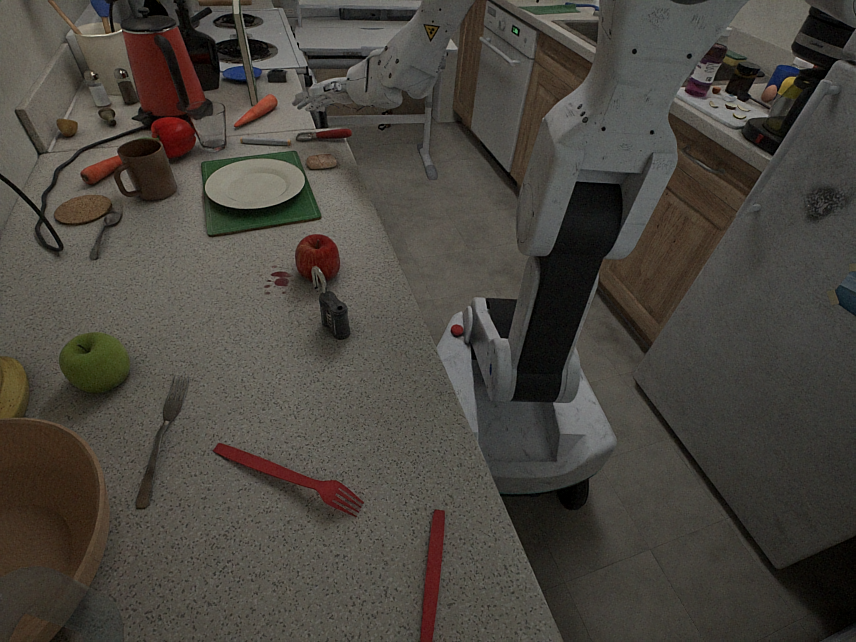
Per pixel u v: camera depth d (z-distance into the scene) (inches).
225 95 50.64
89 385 22.59
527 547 53.97
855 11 20.62
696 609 50.37
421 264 88.42
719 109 56.28
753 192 44.24
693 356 58.28
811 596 51.85
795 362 45.73
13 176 35.44
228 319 27.87
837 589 52.50
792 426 47.24
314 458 22.09
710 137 54.48
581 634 48.16
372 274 31.51
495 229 97.95
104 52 45.97
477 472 22.13
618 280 77.59
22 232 32.33
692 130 57.98
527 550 53.74
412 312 29.25
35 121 38.77
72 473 19.26
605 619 49.25
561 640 17.59
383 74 34.41
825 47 41.94
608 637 48.10
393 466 22.07
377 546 19.53
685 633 48.70
